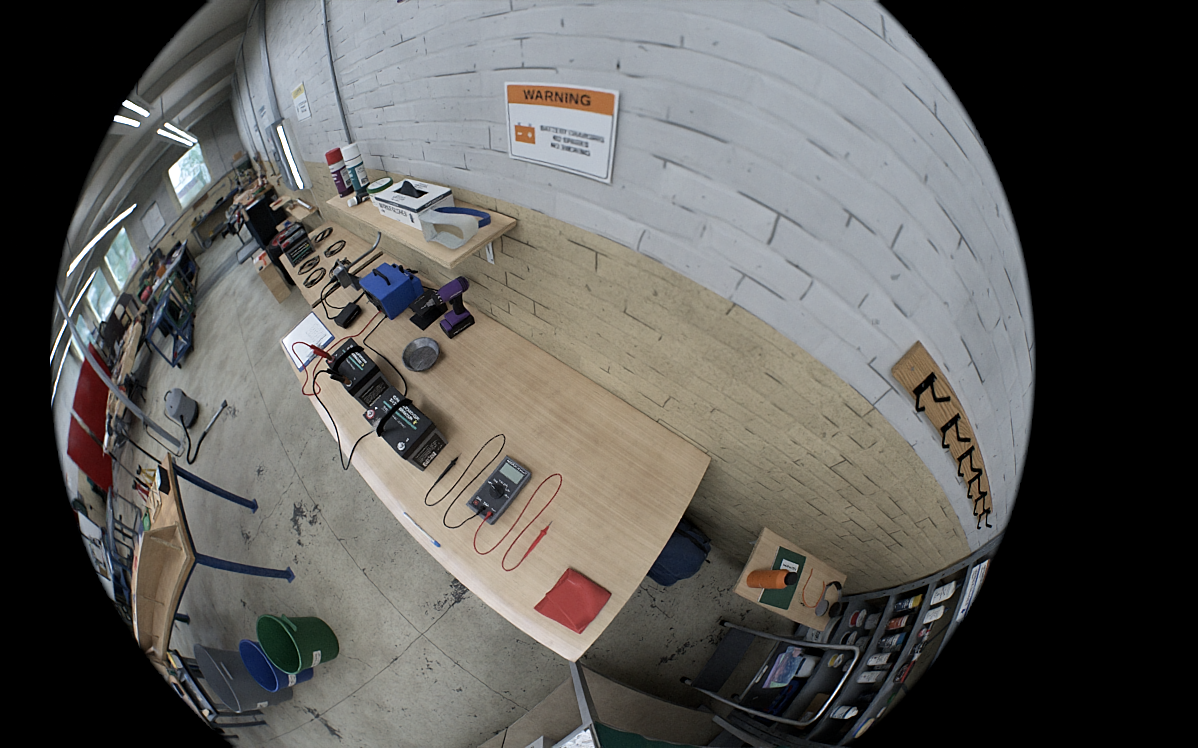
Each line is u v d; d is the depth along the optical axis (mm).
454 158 695
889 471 374
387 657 1022
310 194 1822
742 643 867
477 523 788
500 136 563
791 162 270
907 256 192
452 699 904
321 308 1286
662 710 707
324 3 278
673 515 784
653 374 814
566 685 862
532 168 586
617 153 451
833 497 571
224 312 2653
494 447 918
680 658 1026
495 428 953
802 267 363
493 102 498
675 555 1072
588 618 618
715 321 566
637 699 777
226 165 3747
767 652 905
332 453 1730
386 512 1543
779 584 626
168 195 2356
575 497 830
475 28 353
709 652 1014
